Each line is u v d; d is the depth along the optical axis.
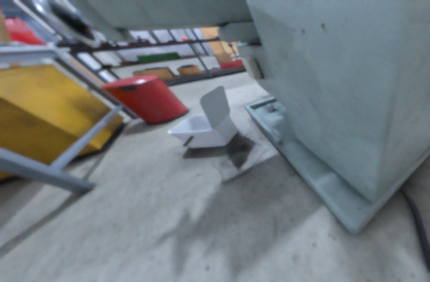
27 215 0.589
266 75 0.745
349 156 0.388
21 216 0.587
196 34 5.625
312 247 0.431
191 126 0.917
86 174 0.761
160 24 0.429
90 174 0.758
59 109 0.811
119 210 0.577
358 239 0.439
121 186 0.677
